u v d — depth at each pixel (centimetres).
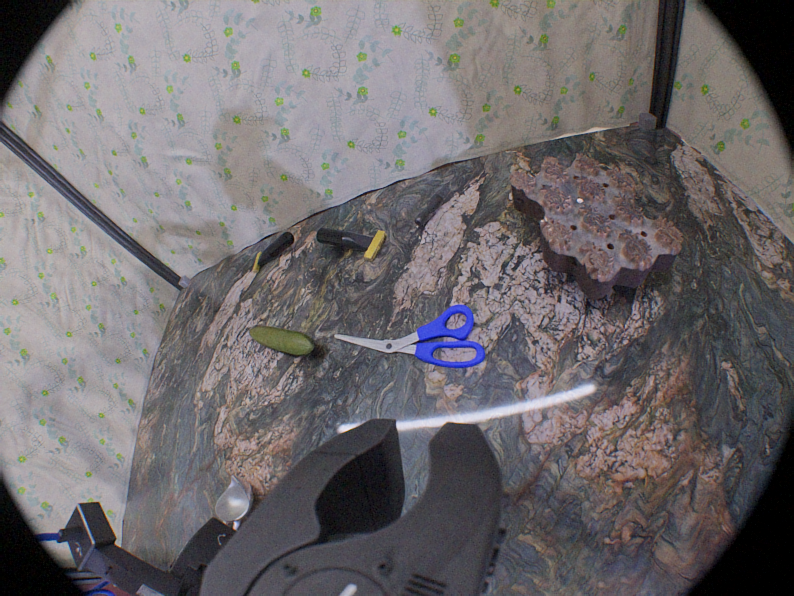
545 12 24.3
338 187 54.7
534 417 23.4
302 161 49.3
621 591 10.0
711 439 12.7
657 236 19.1
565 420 21.7
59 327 37.7
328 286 45.6
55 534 7.1
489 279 34.0
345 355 37.0
